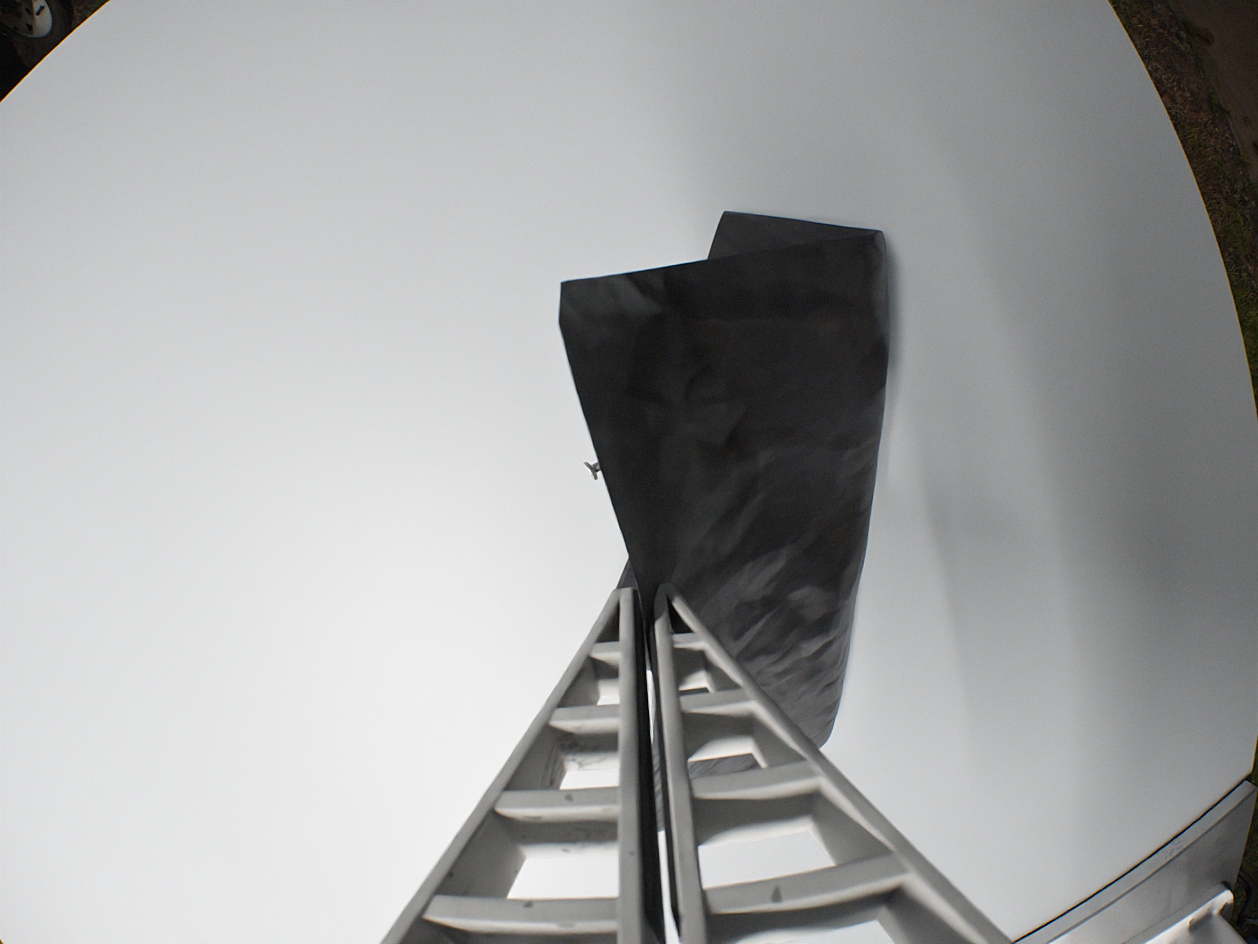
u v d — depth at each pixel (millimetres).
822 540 145
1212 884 203
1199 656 198
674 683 70
